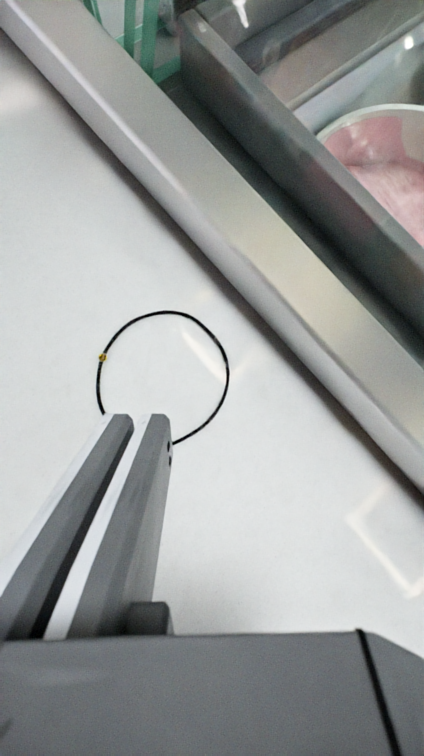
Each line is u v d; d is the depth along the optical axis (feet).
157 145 0.394
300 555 0.407
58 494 0.195
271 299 0.390
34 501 0.386
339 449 0.439
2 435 0.396
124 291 0.449
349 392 0.394
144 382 0.427
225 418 0.430
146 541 0.197
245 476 0.418
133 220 0.471
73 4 0.420
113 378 0.424
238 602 0.389
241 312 0.462
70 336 0.428
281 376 0.450
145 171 0.430
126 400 0.420
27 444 0.397
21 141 0.476
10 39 0.507
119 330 0.431
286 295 0.374
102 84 0.402
